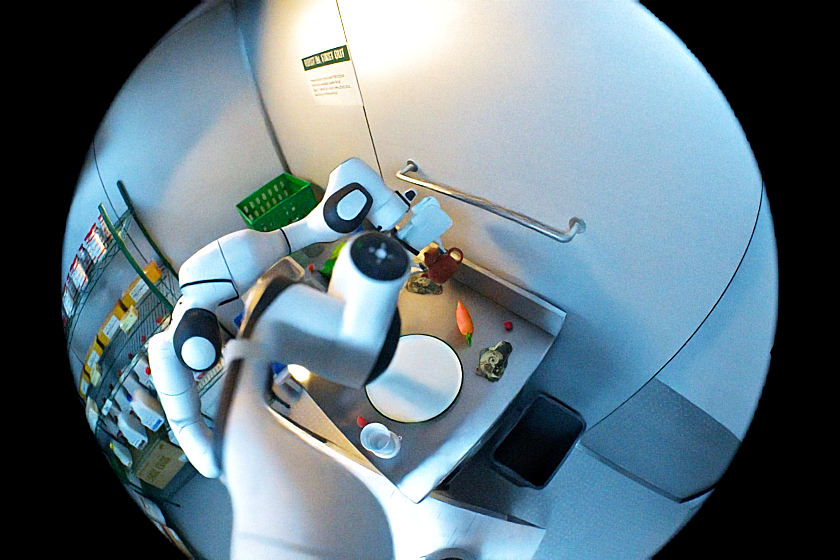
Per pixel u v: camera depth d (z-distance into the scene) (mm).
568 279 677
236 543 92
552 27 299
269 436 162
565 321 779
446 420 707
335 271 351
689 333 454
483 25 375
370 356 313
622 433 928
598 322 680
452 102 568
